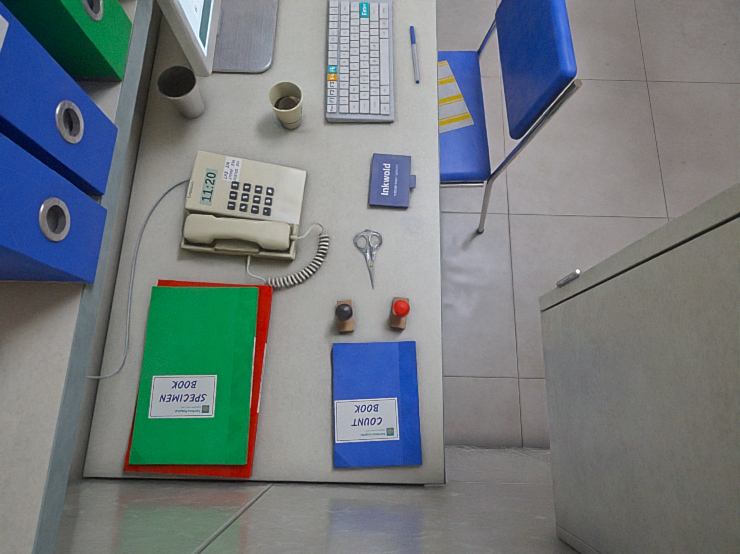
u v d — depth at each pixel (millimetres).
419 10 1052
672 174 1783
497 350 1598
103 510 586
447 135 1296
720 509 277
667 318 330
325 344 852
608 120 1841
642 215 1736
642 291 361
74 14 327
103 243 367
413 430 801
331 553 445
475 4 1983
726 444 273
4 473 311
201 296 834
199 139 959
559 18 930
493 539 501
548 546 481
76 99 325
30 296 342
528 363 1588
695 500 298
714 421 283
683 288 314
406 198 915
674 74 1902
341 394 816
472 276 1667
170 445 768
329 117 955
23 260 286
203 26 774
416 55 1012
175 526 523
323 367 841
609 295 411
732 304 271
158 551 440
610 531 400
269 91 901
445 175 1269
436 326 863
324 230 889
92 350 815
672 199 1755
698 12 1986
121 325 857
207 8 791
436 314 869
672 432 322
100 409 818
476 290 1653
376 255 898
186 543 465
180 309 827
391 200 914
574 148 1807
